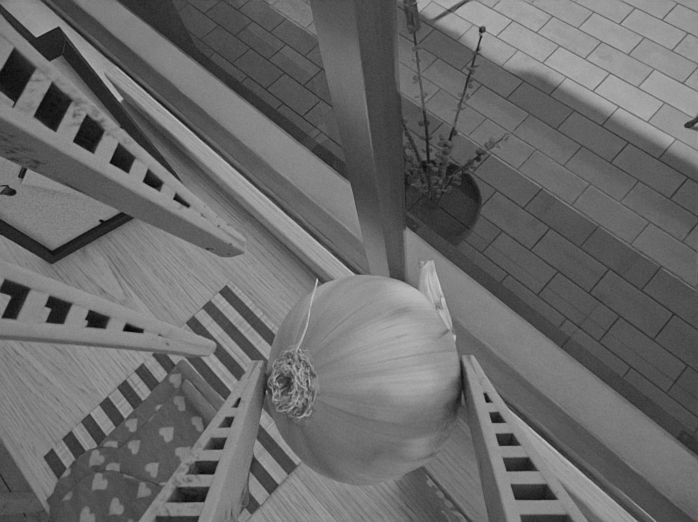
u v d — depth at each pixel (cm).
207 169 56.0
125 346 11.6
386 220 63.8
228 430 14.6
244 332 51.3
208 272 54.7
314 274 53.1
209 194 58.6
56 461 48.7
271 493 45.3
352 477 16.0
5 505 113.6
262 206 51.8
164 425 47.8
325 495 44.8
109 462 47.4
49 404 51.2
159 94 112.8
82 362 52.5
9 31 10.4
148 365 51.3
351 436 15.2
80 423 49.8
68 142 11.0
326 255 48.7
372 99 43.3
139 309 54.0
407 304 16.5
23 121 10.4
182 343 12.5
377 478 16.1
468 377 16.1
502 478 12.5
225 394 49.1
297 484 45.4
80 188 12.5
